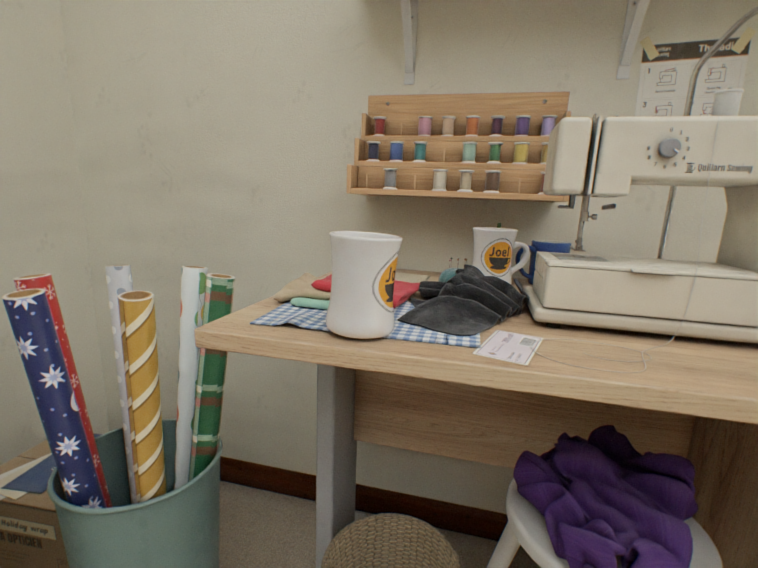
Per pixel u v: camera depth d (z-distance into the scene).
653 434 0.827
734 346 0.528
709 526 0.729
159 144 1.164
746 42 0.808
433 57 0.949
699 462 0.778
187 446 0.842
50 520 0.909
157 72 1.121
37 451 1.098
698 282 0.512
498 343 0.500
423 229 1.034
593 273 0.539
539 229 0.969
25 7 1.068
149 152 1.177
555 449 0.738
